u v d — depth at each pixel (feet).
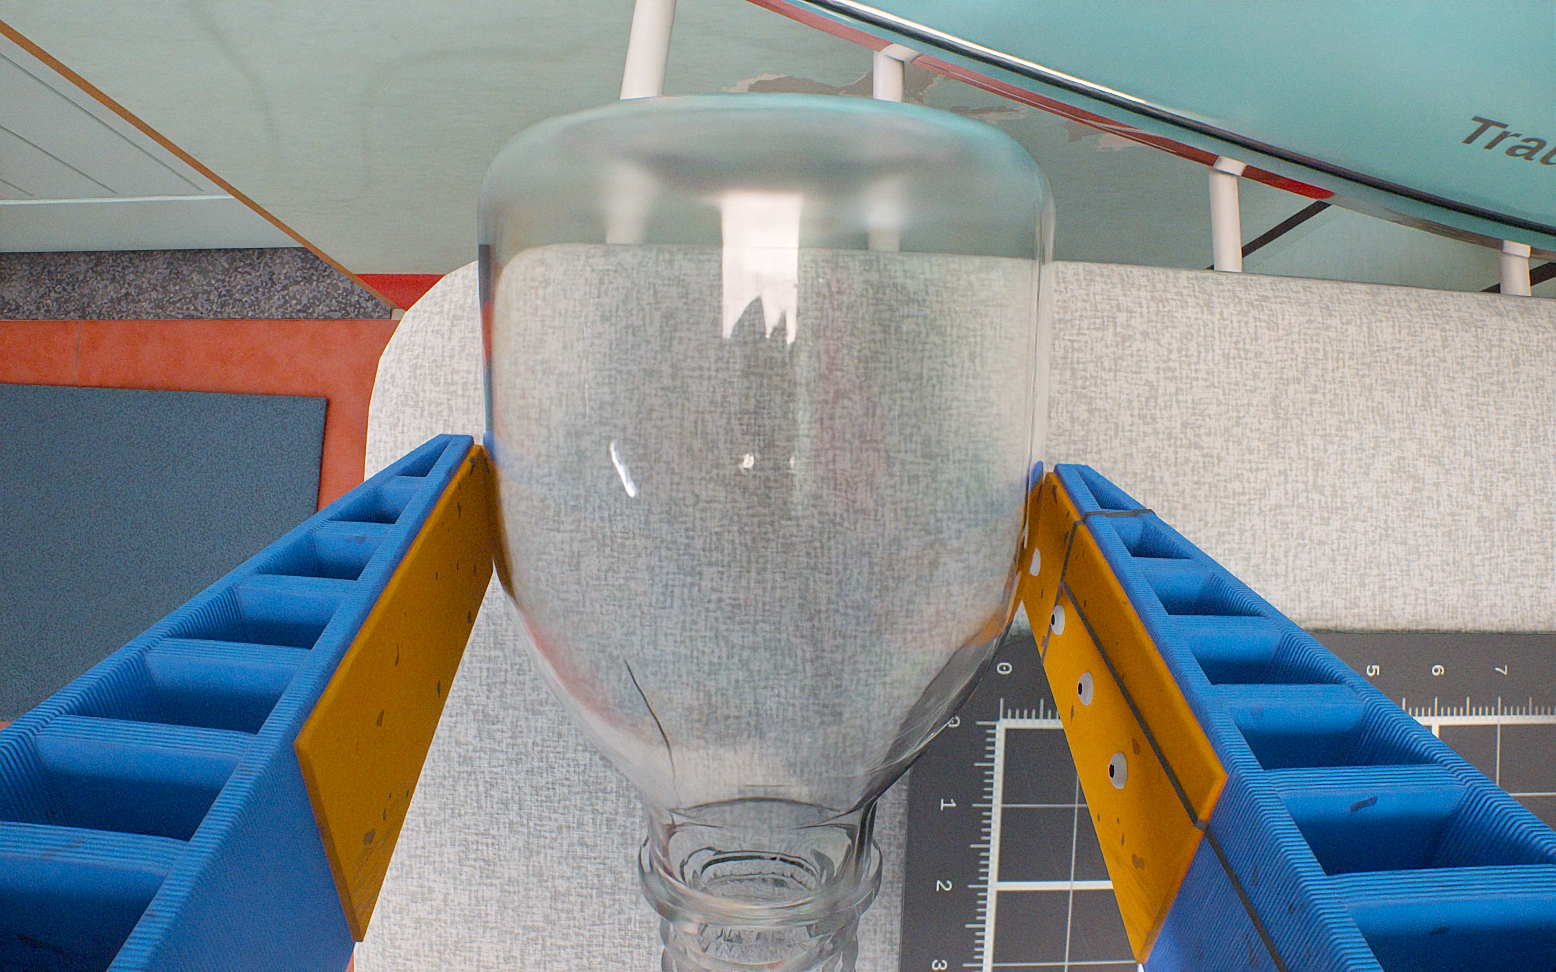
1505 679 0.499
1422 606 0.513
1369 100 0.499
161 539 3.321
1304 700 0.255
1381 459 0.520
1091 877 0.485
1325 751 0.263
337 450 3.385
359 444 3.389
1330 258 2.174
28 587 3.292
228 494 3.342
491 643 0.501
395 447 0.511
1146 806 0.270
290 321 3.426
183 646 0.244
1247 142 0.576
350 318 3.417
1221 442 0.519
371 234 2.495
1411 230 1.857
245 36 1.473
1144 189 2.075
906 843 0.486
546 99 1.741
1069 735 0.341
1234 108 0.539
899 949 0.485
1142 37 0.510
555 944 0.487
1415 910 0.192
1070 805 0.488
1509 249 0.587
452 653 0.346
